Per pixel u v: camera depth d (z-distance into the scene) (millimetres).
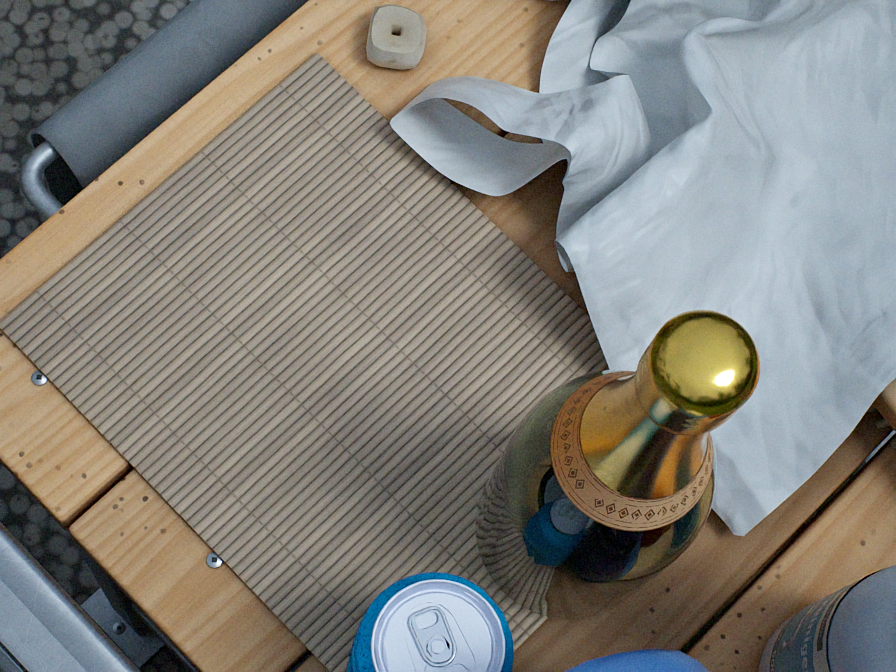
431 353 928
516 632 892
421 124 956
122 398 910
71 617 877
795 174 972
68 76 1880
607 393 699
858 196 969
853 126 982
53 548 1744
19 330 916
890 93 985
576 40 971
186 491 899
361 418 916
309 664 884
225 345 921
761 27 941
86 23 1899
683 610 905
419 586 773
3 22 1892
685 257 907
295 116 959
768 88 971
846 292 938
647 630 901
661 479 691
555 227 957
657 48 981
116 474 905
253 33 1039
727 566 913
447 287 939
